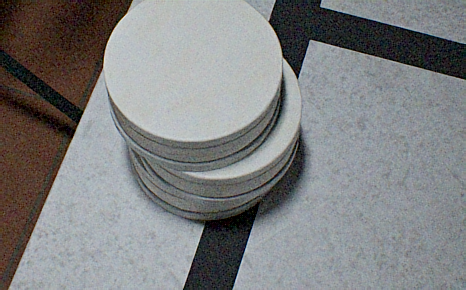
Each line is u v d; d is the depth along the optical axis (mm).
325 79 691
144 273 621
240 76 560
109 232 636
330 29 712
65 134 1551
